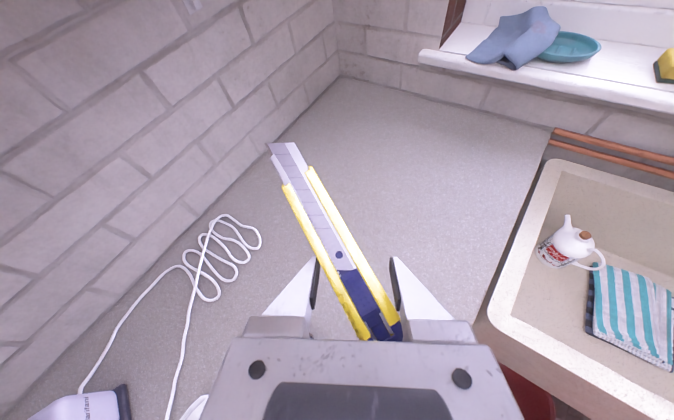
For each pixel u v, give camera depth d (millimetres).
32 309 412
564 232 618
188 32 420
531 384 908
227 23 464
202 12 424
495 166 549
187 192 549
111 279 497
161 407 412
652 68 458
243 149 624
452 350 92
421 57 596
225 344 446
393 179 572
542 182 578
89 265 453
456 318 412
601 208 599
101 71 355
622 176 569
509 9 562
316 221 161
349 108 721
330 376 87
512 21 566
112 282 501
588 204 610
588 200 603
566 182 601
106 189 423
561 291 648
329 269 150
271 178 630
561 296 643
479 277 439
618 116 493
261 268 510
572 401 526
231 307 479
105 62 354
